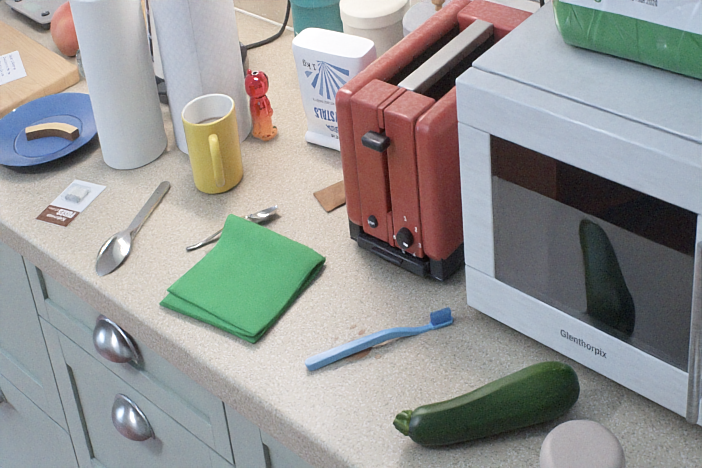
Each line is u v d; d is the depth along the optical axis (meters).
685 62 1.054
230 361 1.277
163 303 1.369
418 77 1.311
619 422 1.122
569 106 1.068
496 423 1.107
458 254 1.331
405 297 1.322
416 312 1.298
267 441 1.333
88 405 1.757
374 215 1.353
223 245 1.432
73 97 1.804
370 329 1.286
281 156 1.610
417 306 1.306
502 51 1.167
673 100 1.046
